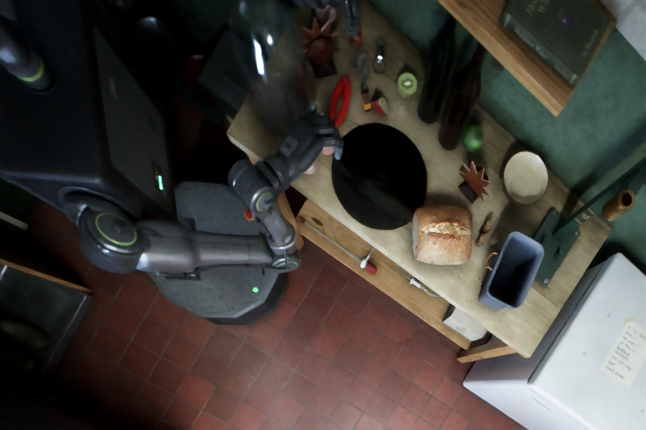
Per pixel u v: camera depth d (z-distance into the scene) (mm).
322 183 972
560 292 1147
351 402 1850
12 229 1439
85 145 626
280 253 966
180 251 792
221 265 908
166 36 1453
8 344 1513
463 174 1001
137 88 750
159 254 760
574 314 1124
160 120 836
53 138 617
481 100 995
